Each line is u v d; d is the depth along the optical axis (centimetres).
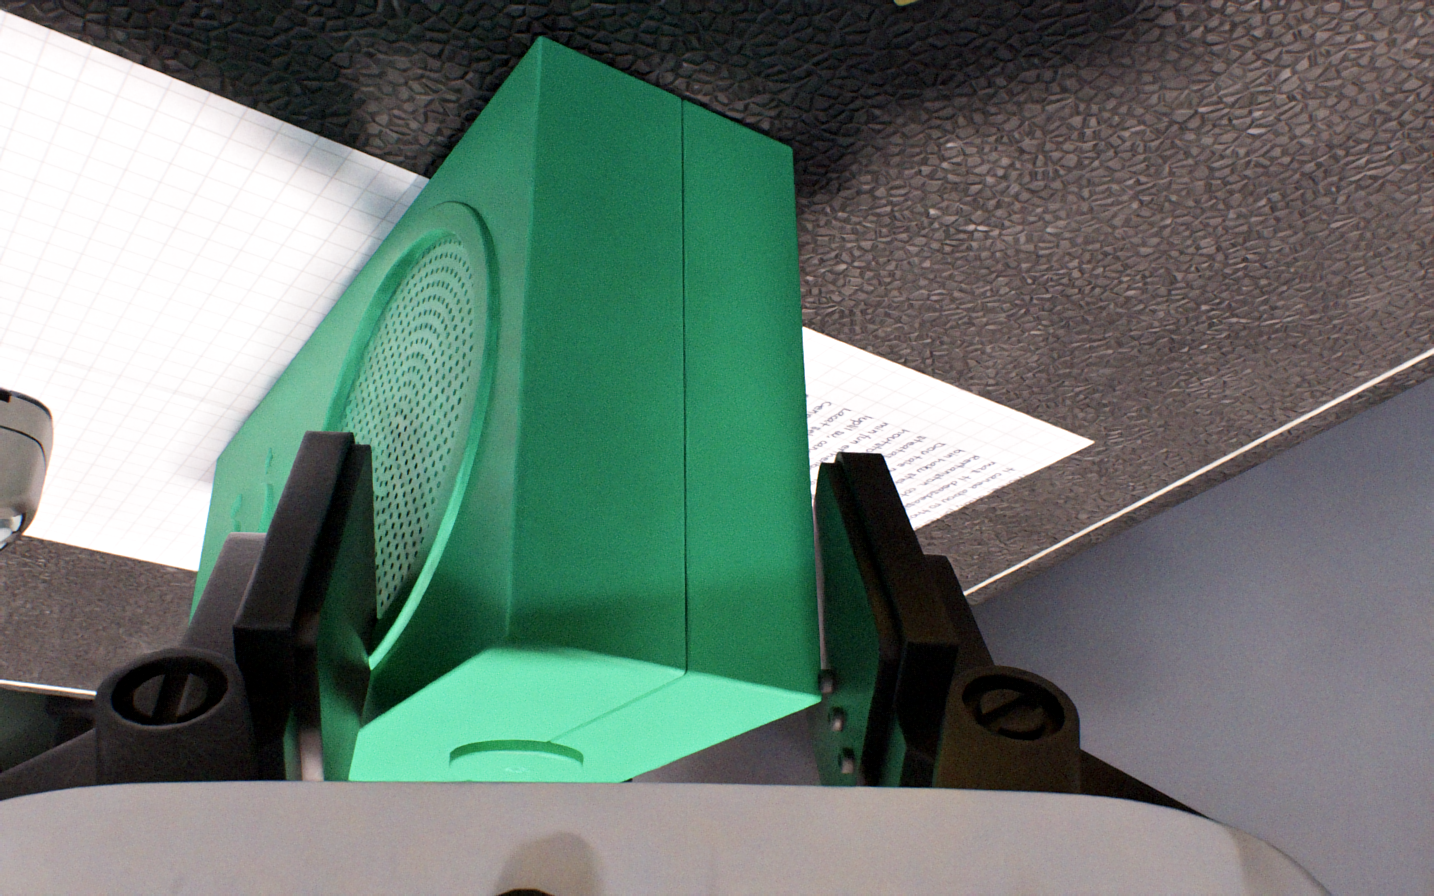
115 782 10.5
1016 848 8.7
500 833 8.4
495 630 13.5
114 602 34.5
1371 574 29.5
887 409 25.8
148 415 25.7
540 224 15.7
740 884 8.2
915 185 19.8
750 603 15.2
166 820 8.3
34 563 32.2
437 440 16.6
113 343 23.4
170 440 26.6
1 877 7.9
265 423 24.4
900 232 20.8
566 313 15.3
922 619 13.0
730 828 8.6
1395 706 28.3
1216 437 27.0
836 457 16.1
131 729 11.1
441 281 18.1
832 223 20.6
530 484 14.1
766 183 18.3
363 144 18.9
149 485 28.4
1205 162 19.4
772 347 17.0
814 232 20.8
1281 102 18.3
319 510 13.8
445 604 14.8
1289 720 30.6
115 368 24.2
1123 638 35.7
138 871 8.0
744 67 17.6
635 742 16.7
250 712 11.4
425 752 17.0
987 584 34.0
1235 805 31.4
